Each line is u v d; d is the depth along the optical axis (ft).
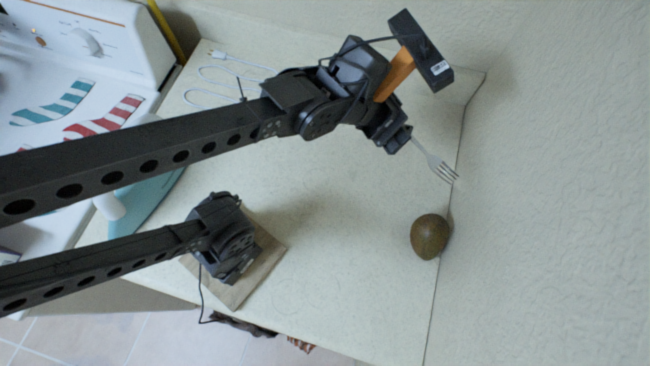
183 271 2.078
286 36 2.506
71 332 4.592
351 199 2.288
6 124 2.463
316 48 2.526
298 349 4.565
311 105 1.179
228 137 0.992
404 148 2.454
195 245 1.430
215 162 2.379
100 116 2.507
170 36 2.790
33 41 2.581
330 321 1.981
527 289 1.134
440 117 2.568
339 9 2.221
